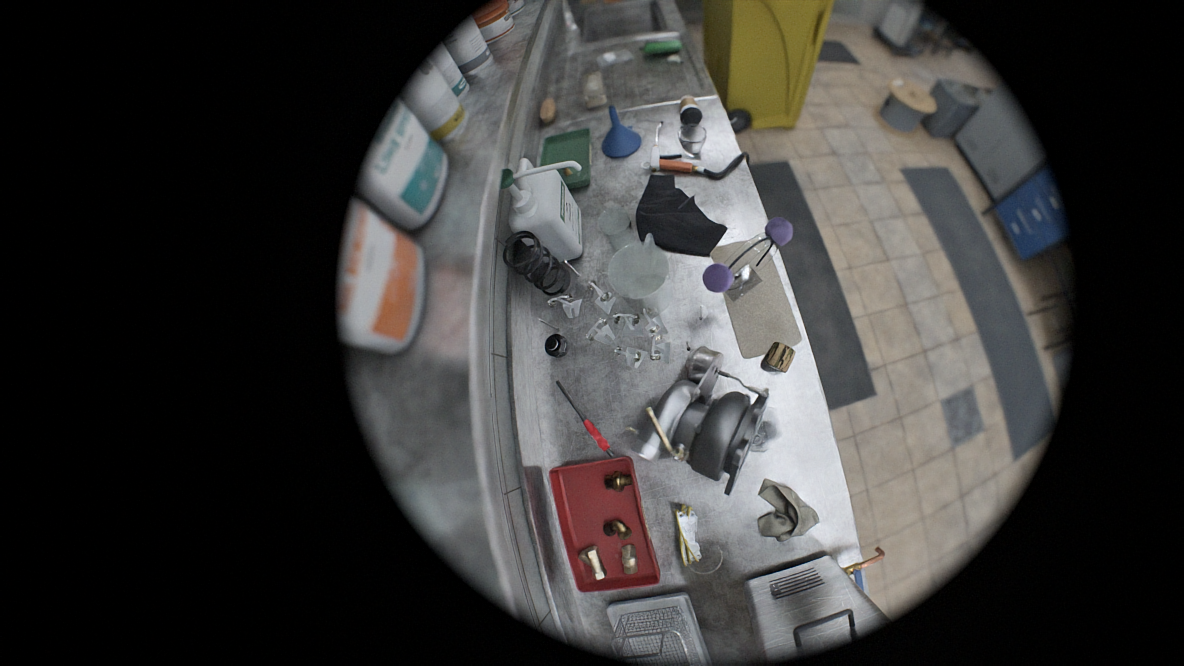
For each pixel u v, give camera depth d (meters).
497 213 0.515
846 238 1.728
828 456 0.544
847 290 1.614
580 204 0.727
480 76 0.307
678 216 0.698
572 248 0.628
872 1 2.559
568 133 0.784
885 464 1.304
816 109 2.139
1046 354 1.493
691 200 0.713
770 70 1.566
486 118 0.272
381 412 0.166
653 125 0.828
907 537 1.168
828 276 1.637
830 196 1.832
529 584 0.353
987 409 1.384
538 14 0.376
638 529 0.488
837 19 2.816
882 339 1.523
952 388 1.430
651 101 0.870
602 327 0.623
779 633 0.292
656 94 0.893
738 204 0.733
